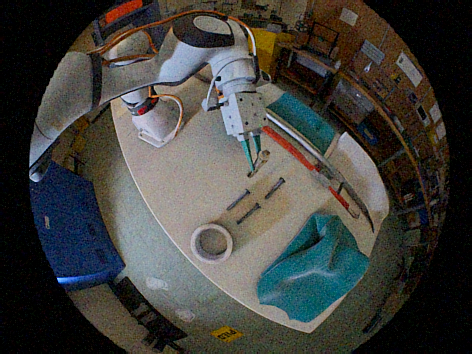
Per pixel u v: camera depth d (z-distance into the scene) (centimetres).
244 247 31.3
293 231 33.1
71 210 44.7
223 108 23.4
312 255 23.5
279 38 104.0
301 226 33.6
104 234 77.4
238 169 39.0
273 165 40.0
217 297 76.8
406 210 76.4
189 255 29.5
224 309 71.8
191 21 8.7
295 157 41.3
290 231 33.1
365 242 30.5
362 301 56.5
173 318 60.2
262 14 224.8
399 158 101.4
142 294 66.3
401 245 78.7
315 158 41.9
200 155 40.1
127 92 15.2
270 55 128.2
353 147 40.4
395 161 93.5
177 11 104.1
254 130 26.6
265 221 34.0
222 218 33.8
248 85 20.6
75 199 56.6
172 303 68.7
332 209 35.5
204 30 10.4
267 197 35.4
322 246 23.2
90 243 50.4
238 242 31.7
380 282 62.0
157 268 81.7
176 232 31.5
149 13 28.8
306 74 162.5
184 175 37.5
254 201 35.8
